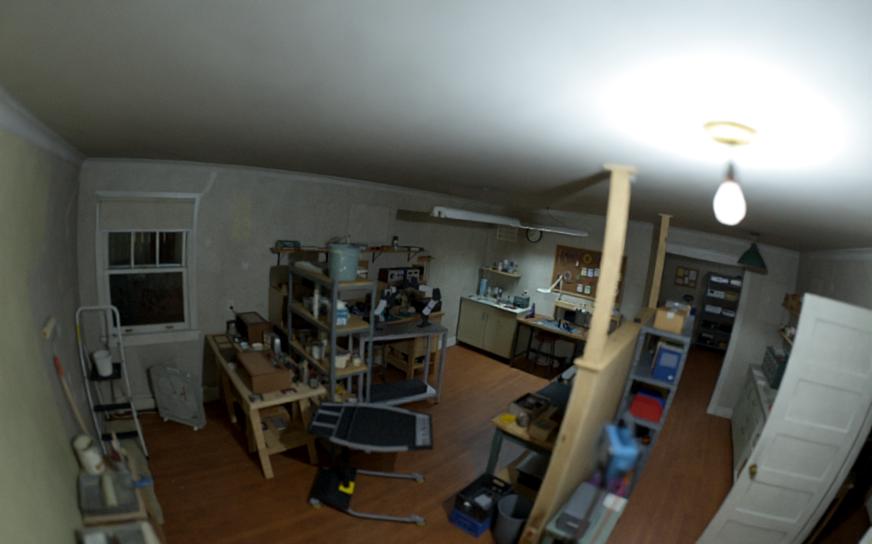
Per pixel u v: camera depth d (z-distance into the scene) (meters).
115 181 2.074
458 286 5.885
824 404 0.968
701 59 0.385
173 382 2.441
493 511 2.006
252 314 3.240
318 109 1.074
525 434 2.202
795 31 0.188
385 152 1.911
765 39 0.247
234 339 2.936
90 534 0.517
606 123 0.863
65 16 0.197
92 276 2.016
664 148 0.938
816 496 0.808
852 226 0.811
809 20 0.150
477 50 0.579
